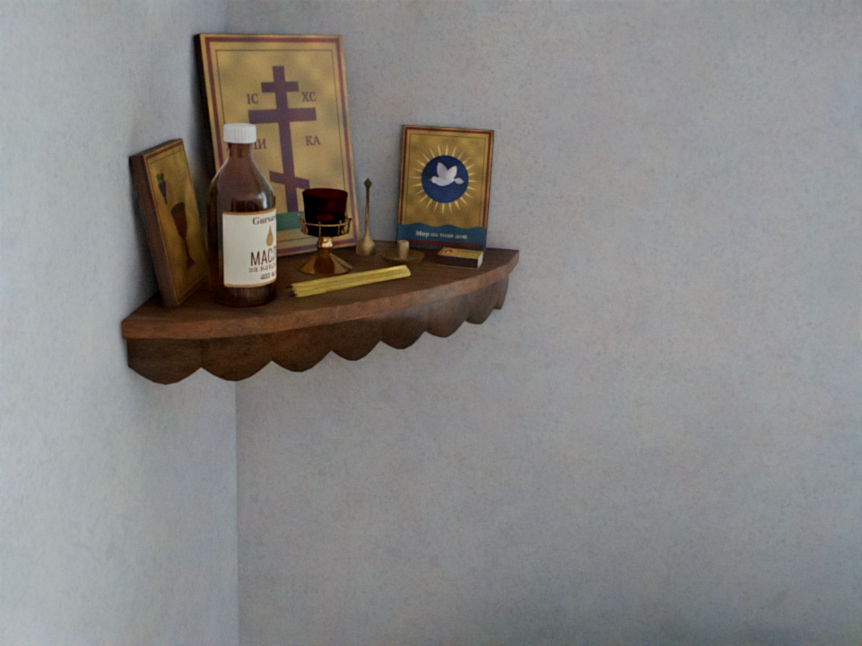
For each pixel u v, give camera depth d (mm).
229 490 1468
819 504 1426
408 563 1521
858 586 1460
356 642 1575
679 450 1420
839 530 1435
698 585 1485
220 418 1391
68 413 901
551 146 1302
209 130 1171
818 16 1224
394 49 1283
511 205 1332
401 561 1521
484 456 1452
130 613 1099
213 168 1179
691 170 1295
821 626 1487
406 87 1296
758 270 1328
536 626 1534
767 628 1497
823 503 1425
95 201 925
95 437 965
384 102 1305
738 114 1268
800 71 1245
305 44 1239
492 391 1419
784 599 1479
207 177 1252
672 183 1303
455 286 1189
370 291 1134
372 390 1436
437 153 1297
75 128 873
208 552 1384
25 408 820
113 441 1011
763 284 1334
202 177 1233
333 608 1559
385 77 1295
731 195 1301
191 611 1326
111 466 1011
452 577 1521
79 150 884
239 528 1530
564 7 1247
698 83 1261
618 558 1484
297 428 1467
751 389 1381
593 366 1393
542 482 1457
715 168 1292
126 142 988
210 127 1168
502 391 1417
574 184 1315
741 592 1482
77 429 923
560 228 1335
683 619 1506
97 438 970
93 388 952
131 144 1001
